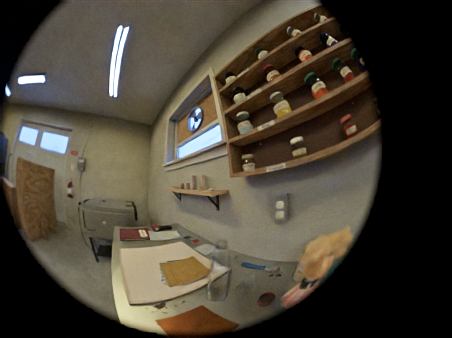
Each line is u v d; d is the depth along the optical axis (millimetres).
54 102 1093
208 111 1051
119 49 790
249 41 496
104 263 535
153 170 1915
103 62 918
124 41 713
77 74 885
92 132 1823
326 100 137
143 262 282
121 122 2277
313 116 226
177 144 1513
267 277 120
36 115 784
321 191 174
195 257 361
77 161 1482
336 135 146
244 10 442
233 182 544
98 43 633
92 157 1711
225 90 553
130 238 489
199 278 200
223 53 734
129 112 2102
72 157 1426
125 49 859
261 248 291
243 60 479
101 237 716
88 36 471
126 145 2215
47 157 1036
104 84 1278
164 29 726
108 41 671
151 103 1923
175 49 990
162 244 504
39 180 510
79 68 814
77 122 1630
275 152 377
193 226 741
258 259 254
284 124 302
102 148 1888
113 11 341
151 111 2159
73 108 1530
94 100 1539
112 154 1986
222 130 656
